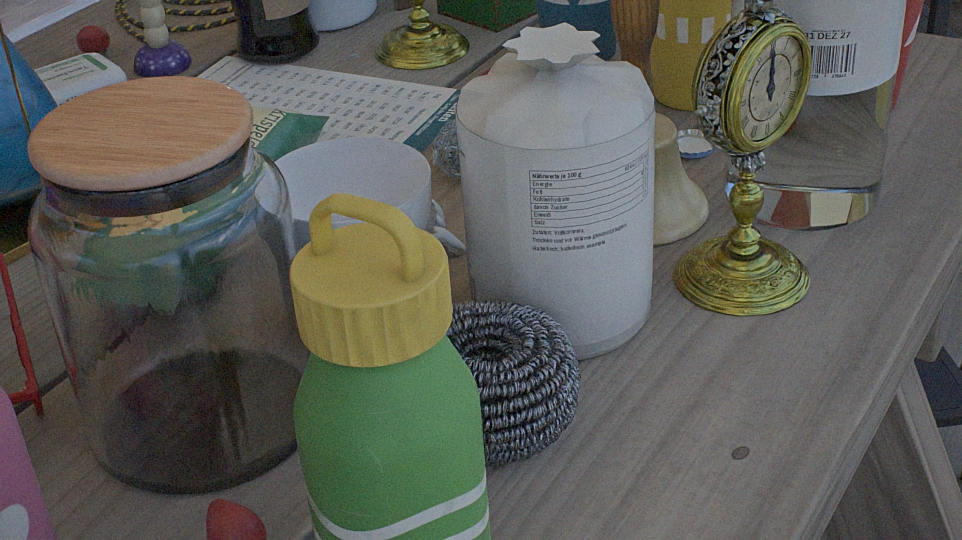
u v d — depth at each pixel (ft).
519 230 1.954
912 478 2.682
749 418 1.950
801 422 1.935
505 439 1.822
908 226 2.363
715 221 2.418
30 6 10.403
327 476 1.451
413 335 1.368
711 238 2.306
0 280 2.404
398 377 1.399
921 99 2.774
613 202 1.934
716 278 2.194
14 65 2.434
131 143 1.693
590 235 1.948
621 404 1.996
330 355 1.374
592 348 2.066
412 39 3.088
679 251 2.341
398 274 1.372
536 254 1.966
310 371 1.448
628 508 1.808
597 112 1.892
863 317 2.142
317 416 1.433
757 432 1.923
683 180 2.396
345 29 3.289
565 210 1.917
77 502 1.889
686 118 2.769
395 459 1.414
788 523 1.765
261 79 3.065
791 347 2.087
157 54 3.102
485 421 1.826
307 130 2.591
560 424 1.876
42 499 1.613
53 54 3.273
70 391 2.110
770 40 1.964
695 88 2.009
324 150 2.188
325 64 3.118
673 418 1.961
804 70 2.078
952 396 5.152
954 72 2.871
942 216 2.383
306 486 1.520
